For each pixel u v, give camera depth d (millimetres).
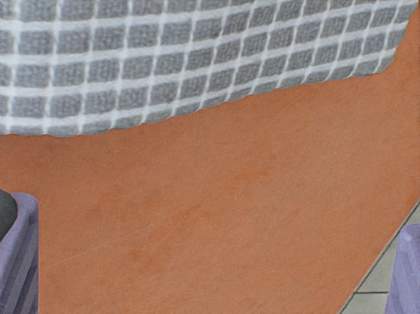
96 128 322
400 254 110
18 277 101
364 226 561
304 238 542
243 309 560
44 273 466
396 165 537
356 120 496
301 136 485
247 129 465
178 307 531
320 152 500
